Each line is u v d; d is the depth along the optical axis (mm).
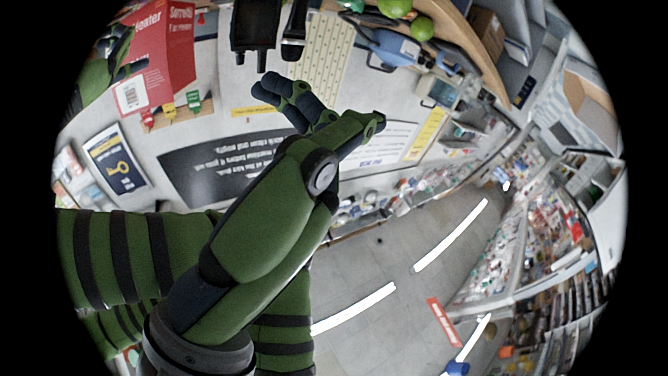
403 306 1988
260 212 50
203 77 417
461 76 595
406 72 838
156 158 506
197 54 328
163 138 474
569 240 1370
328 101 697
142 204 583
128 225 54
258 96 100
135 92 126
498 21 251
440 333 1738
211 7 186
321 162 58
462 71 568
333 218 2074
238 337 55
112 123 208
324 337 1554
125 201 469
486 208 4229
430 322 1854
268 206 51
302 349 139
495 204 4655
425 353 1520
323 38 444
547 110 1098
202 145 639
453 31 184
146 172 502
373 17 253
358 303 1871
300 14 170
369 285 2119
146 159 464
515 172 4537
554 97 634
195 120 531
